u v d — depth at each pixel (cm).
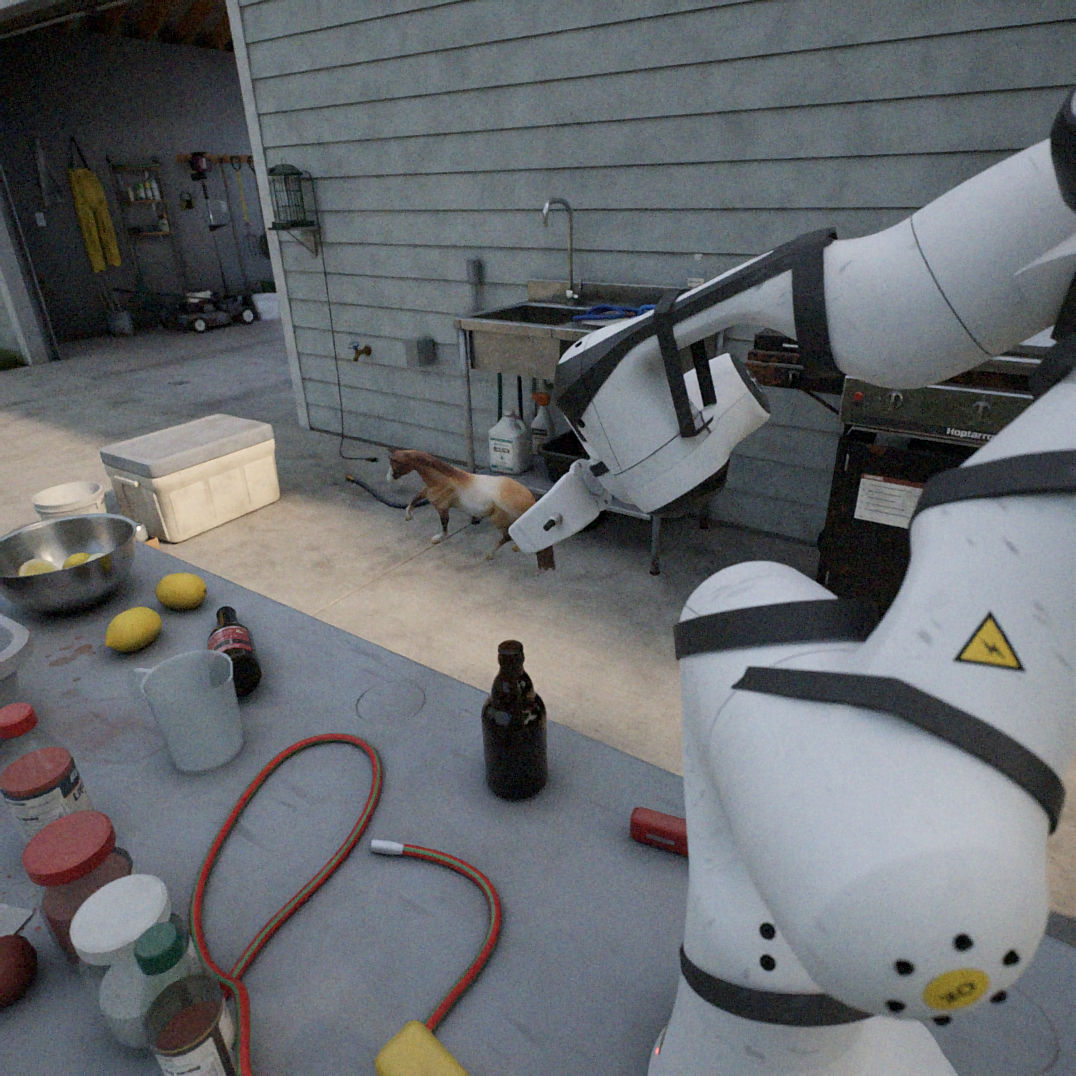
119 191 750.6
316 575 277.1
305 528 316.0
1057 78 197.3
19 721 65.3
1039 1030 55.2
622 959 61.0
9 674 81.5
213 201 834.5
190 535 307.3
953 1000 25.5
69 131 702.1
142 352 679.8
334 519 323.9
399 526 315.6
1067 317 42.3
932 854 25.2
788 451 279.0
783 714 32.1
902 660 29.3
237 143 842.4
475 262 323.6
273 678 97.5
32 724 66.5
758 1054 40.5
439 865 69.9
